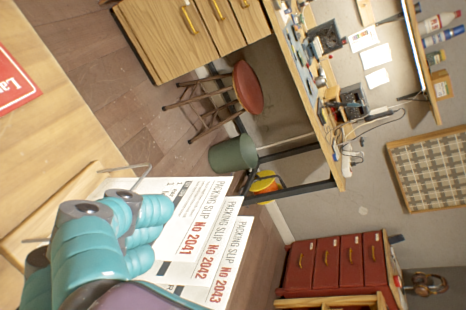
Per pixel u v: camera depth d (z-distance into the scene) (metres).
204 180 0.335
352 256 2.522
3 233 0.293
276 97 2.334
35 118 0.341
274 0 1.483
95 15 1.695
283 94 2.309
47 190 0.333
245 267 2.314
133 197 0.115
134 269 0.148
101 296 0.059
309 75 1.772
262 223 2.714
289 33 1.558
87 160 0.379
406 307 2.411
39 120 0.344
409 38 1.941
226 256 0.309
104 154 0.402
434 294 2.509
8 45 0.339
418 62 1.825
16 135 0.322
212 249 0.286
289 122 2.402
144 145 1.748
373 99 2.162
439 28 1.716
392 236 2.650
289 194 1.991
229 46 1.627
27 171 0.321
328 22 1.865
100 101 1.575
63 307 0.061
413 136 2.203
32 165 0.327
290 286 2.538
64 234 0.082
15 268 0.294
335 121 2.024
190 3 1.580
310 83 1.687
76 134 0.376
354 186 2.519
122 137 1.633
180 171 1.952
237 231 0.333
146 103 1.849
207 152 2.260
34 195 0.321
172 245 0.266
